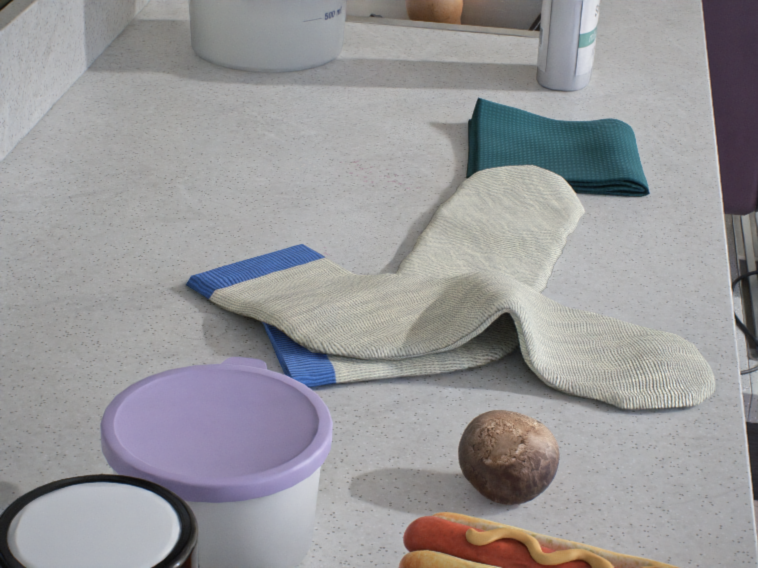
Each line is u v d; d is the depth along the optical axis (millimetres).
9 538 594
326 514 776
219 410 737
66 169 1130
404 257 1028
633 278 1015
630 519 782
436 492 796
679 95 1315
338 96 1280
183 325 936
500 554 676
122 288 974
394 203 1101
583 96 1303
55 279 981
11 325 928
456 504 788
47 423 837
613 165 1147
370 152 1180
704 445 845
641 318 968
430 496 793
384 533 764
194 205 1085
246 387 756
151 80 1294
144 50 1358
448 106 1270
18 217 1057
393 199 1107
